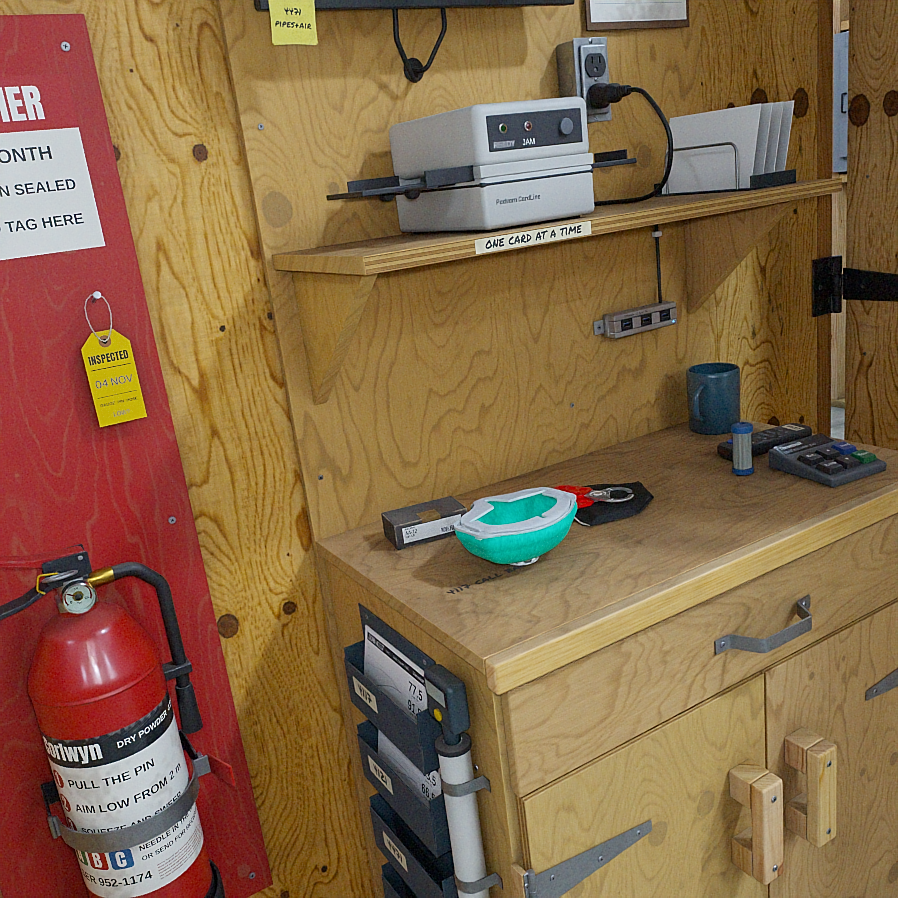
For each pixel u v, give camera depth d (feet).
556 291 4.152
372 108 3.517
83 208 3.049
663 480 3.942
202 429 3.451
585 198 3.262
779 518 3.401
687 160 3.999
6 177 2.913
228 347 3.443
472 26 3.673
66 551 3.003
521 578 3.169
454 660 2.917
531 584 3.114
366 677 3.399
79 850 3.091
